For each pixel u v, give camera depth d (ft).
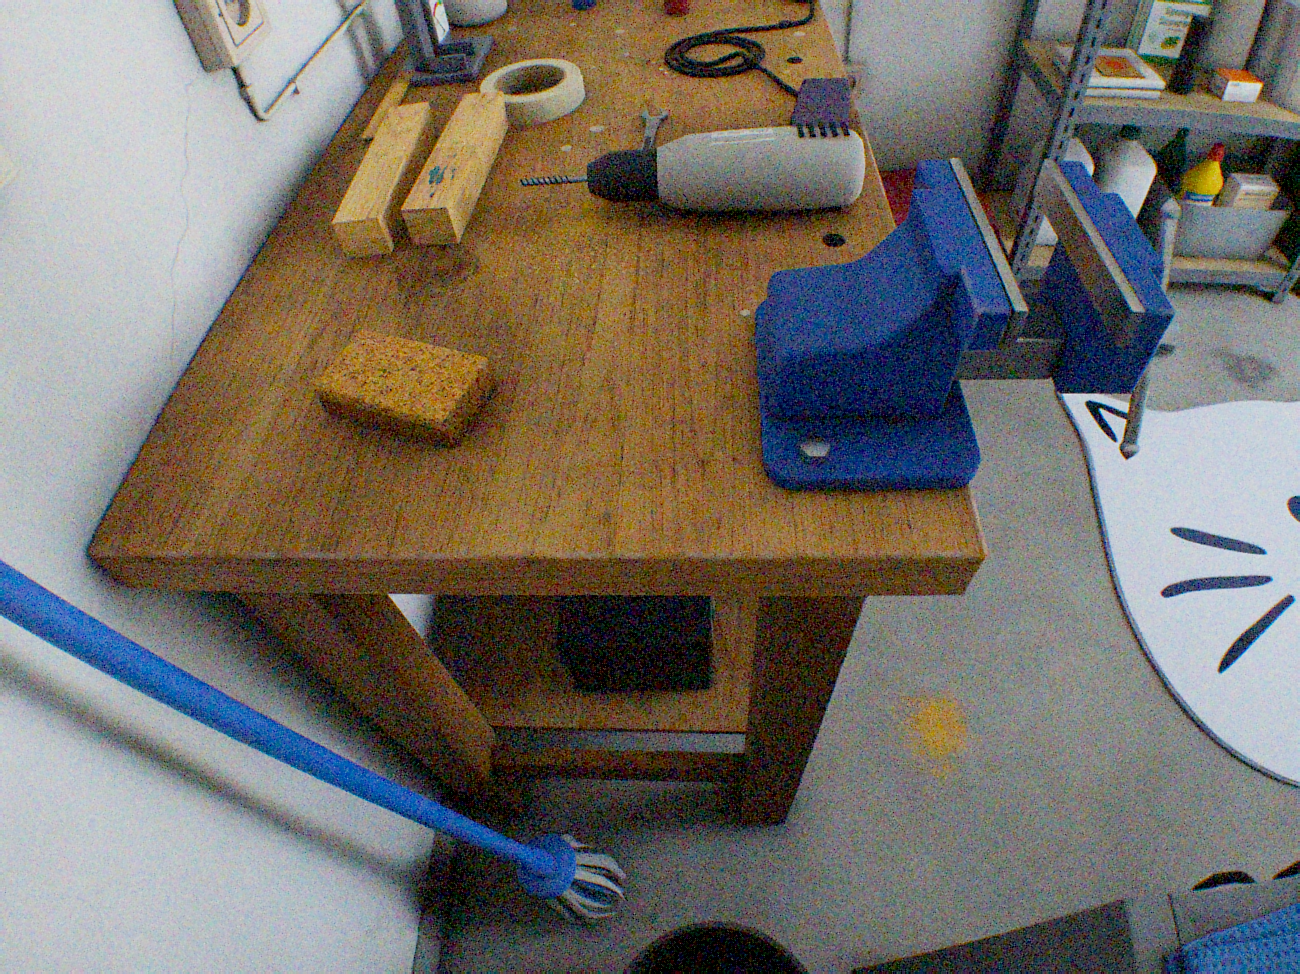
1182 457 4.818
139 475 1.597
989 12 5.181
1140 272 1.121
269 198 2.188
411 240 2.065
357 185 2.064
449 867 3.620
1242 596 4.150
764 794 3.190
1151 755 3.685
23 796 1.280
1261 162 5.789
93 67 1.442
